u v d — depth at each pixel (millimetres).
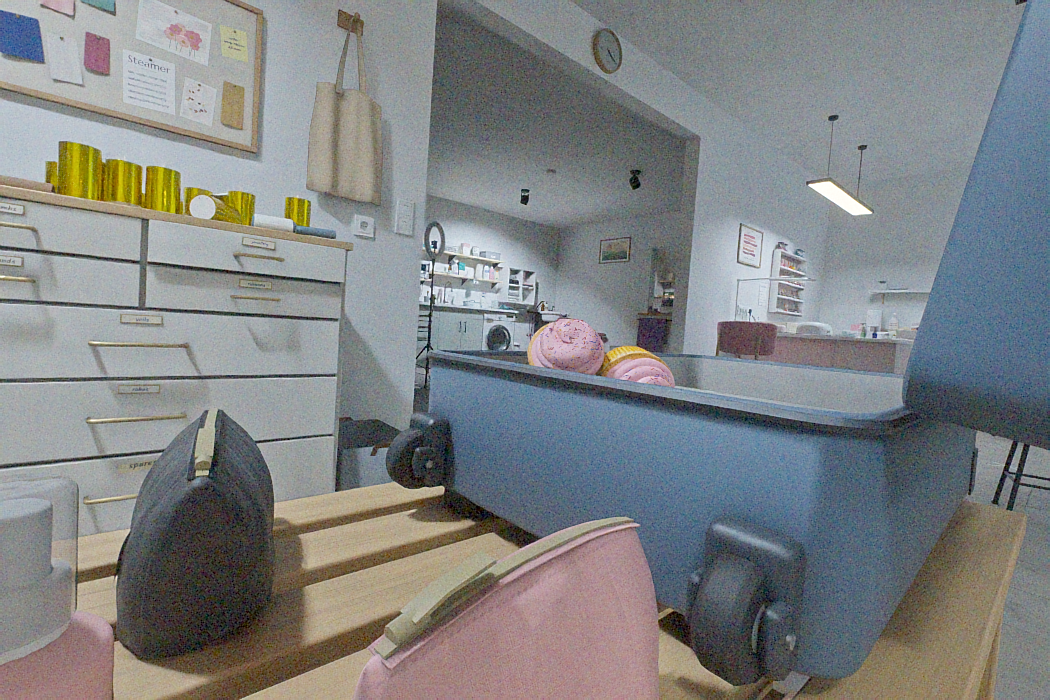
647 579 230
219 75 1628
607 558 211
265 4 1712
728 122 3889
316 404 1444
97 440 1124
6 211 1000
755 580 215
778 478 237
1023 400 178
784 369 744
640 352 370
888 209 5105
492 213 7796
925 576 393
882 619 262
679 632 297
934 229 4817
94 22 1419
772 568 218
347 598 309
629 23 2828
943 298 193
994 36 2724
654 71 3206
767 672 219
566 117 4146
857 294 5298
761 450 243
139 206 1174
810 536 228
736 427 253
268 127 1748
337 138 1864
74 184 1082
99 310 1108
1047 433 178
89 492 1117
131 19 1471
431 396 475
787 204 4759
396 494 495
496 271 7783
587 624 186
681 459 275
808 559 228
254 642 262
